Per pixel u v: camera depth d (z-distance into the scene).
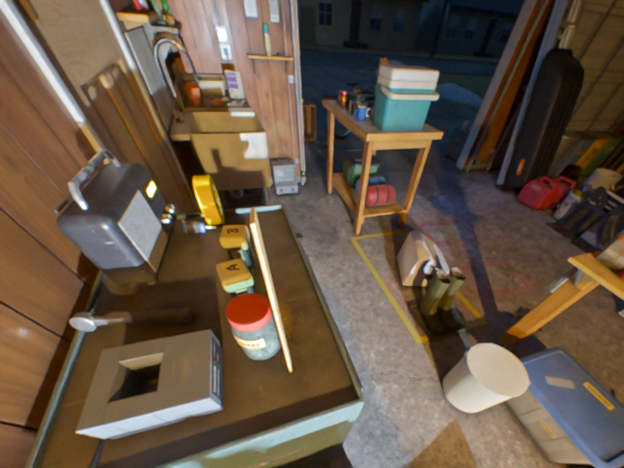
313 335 0.440
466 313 1.831
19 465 0.297
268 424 0.340
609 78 3.297
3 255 0.340
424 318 1.734
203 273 0.523
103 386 0.297
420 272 1.864
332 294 1.861
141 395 0.293
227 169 1.603
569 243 2.579
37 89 0.479
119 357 0.322
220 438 0.325
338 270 2.044
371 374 1.459
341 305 1.796
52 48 0.557
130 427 0.295
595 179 2.803
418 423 1.297
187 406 0.297
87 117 0.627
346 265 2.093
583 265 0.937
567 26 2.498
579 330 1.800
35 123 0.452
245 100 1.925
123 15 1.031
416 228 2.559
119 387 0.304
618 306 1.999
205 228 0.629
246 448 0.344
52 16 0.587
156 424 0.314
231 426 0.335
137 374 0.342
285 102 2.409
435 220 2.694
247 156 1.579
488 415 1.350
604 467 0.967
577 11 2.485
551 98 2.597
